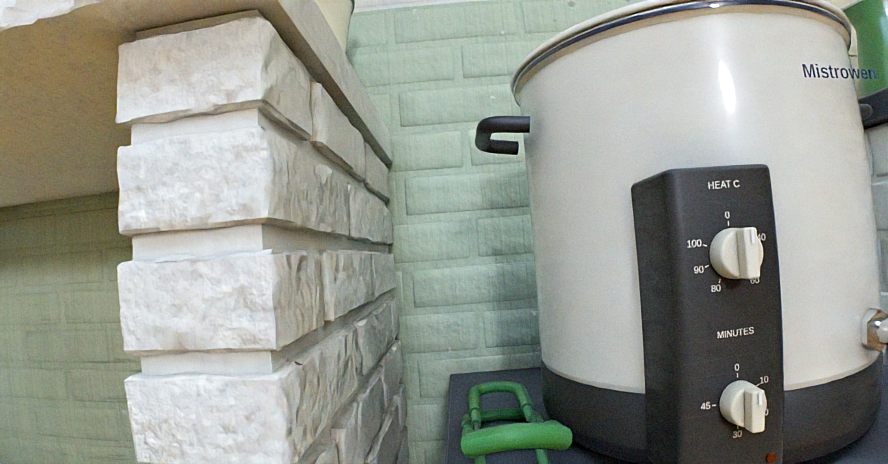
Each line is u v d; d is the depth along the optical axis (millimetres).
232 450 264
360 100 543
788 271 312
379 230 665
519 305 802
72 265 834
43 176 646
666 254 304
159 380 268
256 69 277
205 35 280
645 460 355
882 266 558
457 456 450
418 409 797
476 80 823
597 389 388
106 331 827
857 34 659
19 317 834
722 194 294
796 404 306
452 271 807
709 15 329
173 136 276
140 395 269
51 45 287
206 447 265
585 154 392
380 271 647
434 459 792
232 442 265
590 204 390
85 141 511
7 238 843
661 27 344
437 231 811
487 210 812
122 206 275
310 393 310
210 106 277
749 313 289
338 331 423
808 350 307
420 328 804
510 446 317
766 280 290
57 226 841
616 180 370
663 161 346
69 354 826
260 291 270
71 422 818
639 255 353
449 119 819
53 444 818
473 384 713
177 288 270
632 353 362
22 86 339
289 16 302
